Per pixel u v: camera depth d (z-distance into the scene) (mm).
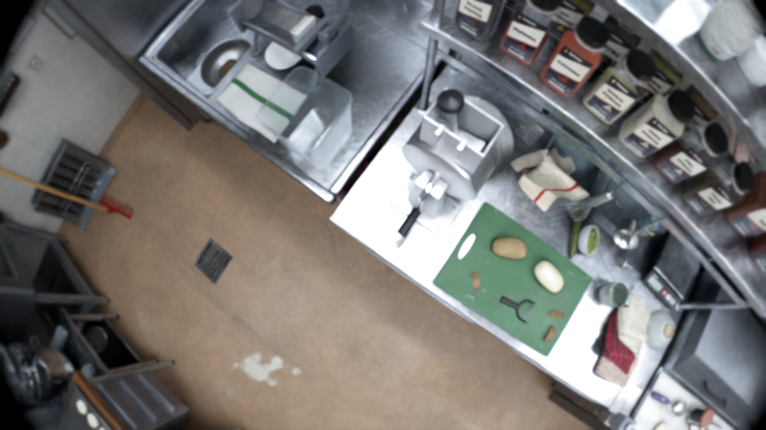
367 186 1190
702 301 1034
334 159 1230
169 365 1863
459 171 828
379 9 1230
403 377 1930
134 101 2160
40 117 1420
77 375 1060
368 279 2028
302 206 2102
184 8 1384
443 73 1262
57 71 1377
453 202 1164
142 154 2180
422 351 1955
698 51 391
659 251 1107
